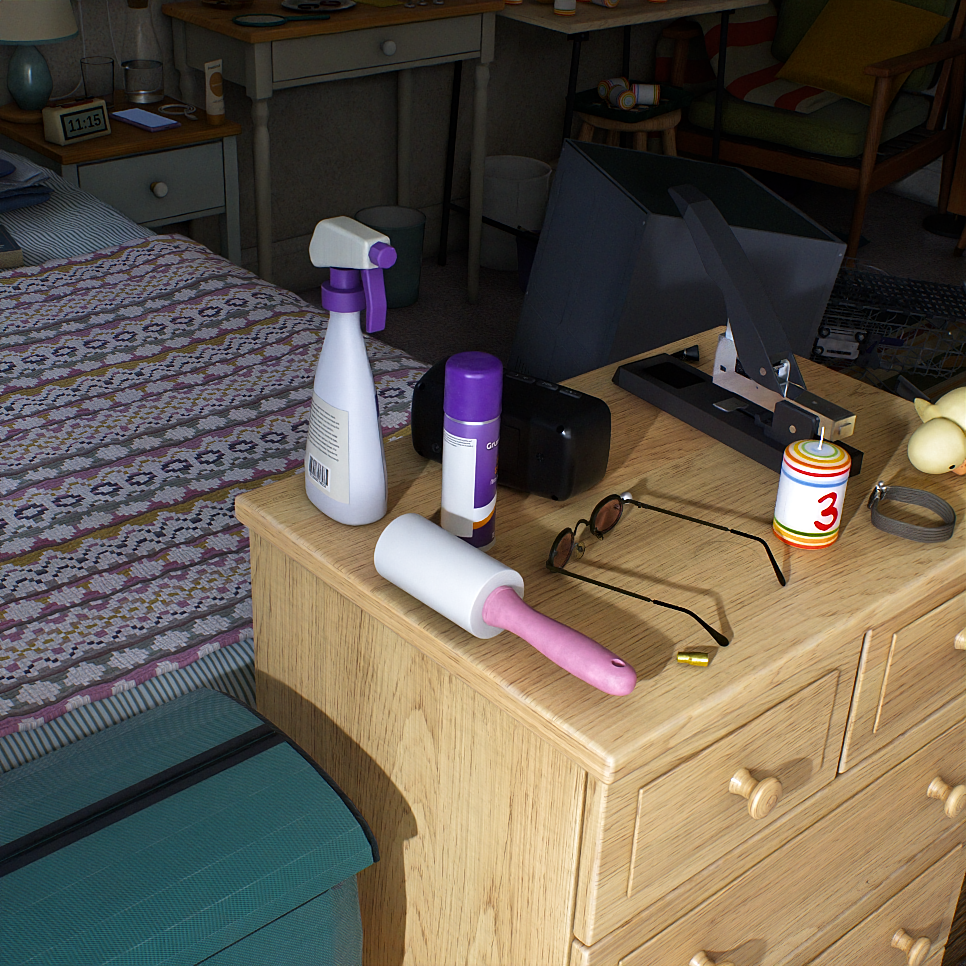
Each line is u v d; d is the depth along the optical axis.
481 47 3.405
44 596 1.431
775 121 3.990
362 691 1.123
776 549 1.119
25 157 2.734
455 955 1.134
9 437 1.721
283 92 3.513
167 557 1.500
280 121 3.540
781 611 1.043
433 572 0.995
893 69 3.733
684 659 0.977
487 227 3.904
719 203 2.529
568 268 2.651
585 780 0.944
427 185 3.935
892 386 3.380
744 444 1.250
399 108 3.702
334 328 1.075
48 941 0.913
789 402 1.218
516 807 1.009
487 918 1.081
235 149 3.021
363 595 1.052
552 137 4.183
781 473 1.116
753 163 4.094
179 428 1.754
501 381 1.042
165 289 2.129
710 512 1.165
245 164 3.520
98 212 2.459
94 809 1.007
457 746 1.043
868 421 1.324
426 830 1.111
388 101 3.737
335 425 1.092
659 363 1.368
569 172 2.684
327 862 1.009
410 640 1.022
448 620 1.016
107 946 0.920
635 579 1.073
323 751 1.200
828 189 4.729
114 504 1.586
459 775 1.052
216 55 3.128
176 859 0.978
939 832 1.369
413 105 3.797
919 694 1.201
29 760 1.258
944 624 1.180
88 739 1.098
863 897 1.309
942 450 1.206
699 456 1.250
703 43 4.290
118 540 1.526
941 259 4.178
